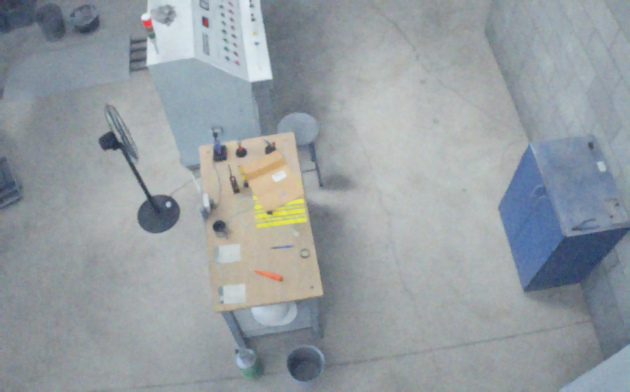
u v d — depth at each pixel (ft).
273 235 10.959
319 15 17.636
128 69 16.487
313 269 10.600
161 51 11.601
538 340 12.443
